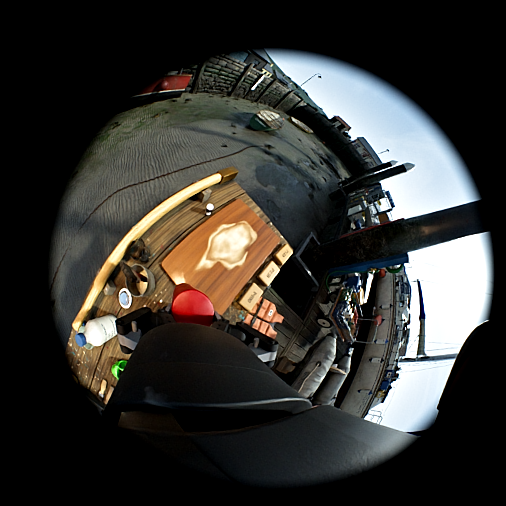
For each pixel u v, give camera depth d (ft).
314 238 7.639
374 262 5.260
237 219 1.829
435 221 1.340
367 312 9.475
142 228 0.871
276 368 4.694
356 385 6.939
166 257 1.220
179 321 0.388
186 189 1.178
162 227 1.233
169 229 1.294
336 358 7.580
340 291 6.121
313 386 3.091
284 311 5.425
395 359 5.743
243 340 0.434
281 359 4.968
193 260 1.420
